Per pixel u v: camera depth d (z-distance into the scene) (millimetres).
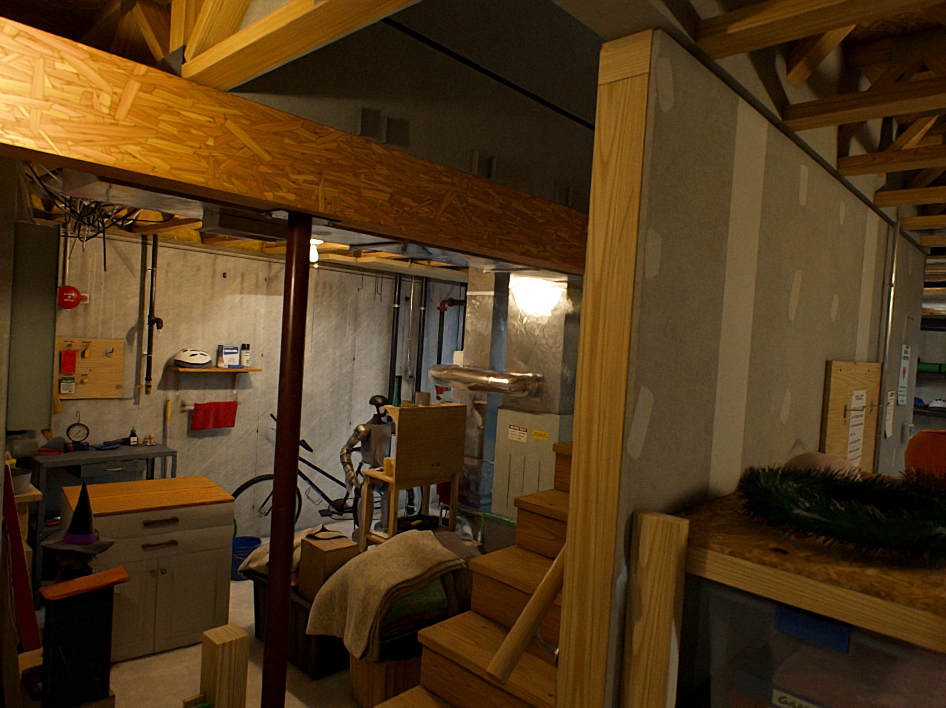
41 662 2601
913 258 2952
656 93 1094
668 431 1216
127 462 4030
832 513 1054
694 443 1307
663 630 1087
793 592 983
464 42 2121
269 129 1635
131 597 3257
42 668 2501
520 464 4074
